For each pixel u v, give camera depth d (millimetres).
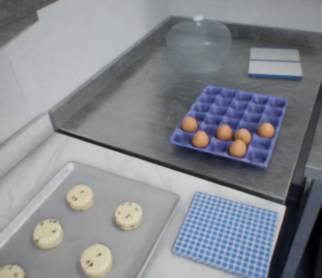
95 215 754
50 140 977
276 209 733
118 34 1215
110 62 1203
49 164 898
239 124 930
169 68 1262
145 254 670
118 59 1218
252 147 851
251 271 617
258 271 616
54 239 684
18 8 473
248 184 794
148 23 1383
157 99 1104
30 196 814
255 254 643
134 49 1293
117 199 785
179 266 647
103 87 1176
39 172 876
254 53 1283
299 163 1699
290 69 1171
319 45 1286
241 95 1055
